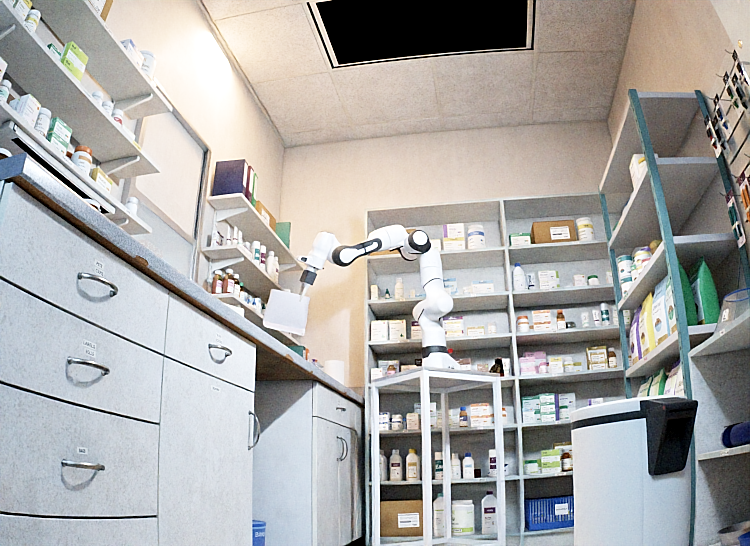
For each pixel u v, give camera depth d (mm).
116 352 1041
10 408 725
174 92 2569
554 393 3303
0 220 749
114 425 1003
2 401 709
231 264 2861
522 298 3345
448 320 3487
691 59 2127
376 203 3949
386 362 3473
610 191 2890
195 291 1348
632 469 1143
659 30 2453
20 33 1256
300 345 3634
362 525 3067
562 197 3413
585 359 3334
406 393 3467
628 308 2669
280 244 3422
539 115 3824
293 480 2300
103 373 984
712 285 1877
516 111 3797
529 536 2813
